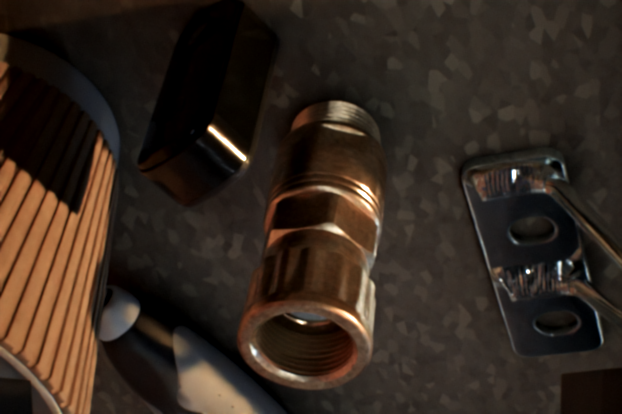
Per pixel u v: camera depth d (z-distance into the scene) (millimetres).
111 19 337
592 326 394
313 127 334
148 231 394
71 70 348
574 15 319
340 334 313
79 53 347
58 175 313
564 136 347
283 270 294
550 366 417
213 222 388
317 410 450
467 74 336
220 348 431
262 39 320
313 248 298
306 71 342
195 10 332
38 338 276
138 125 363
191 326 425
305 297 286
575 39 324
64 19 339
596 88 334
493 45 328
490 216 366
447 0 320
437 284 396
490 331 408
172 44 341
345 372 301
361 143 332
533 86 336
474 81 337
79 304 300
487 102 342
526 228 374
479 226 369
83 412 291
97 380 453
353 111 344
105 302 393
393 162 361
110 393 458
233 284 407
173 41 340
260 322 291
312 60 339
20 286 279
